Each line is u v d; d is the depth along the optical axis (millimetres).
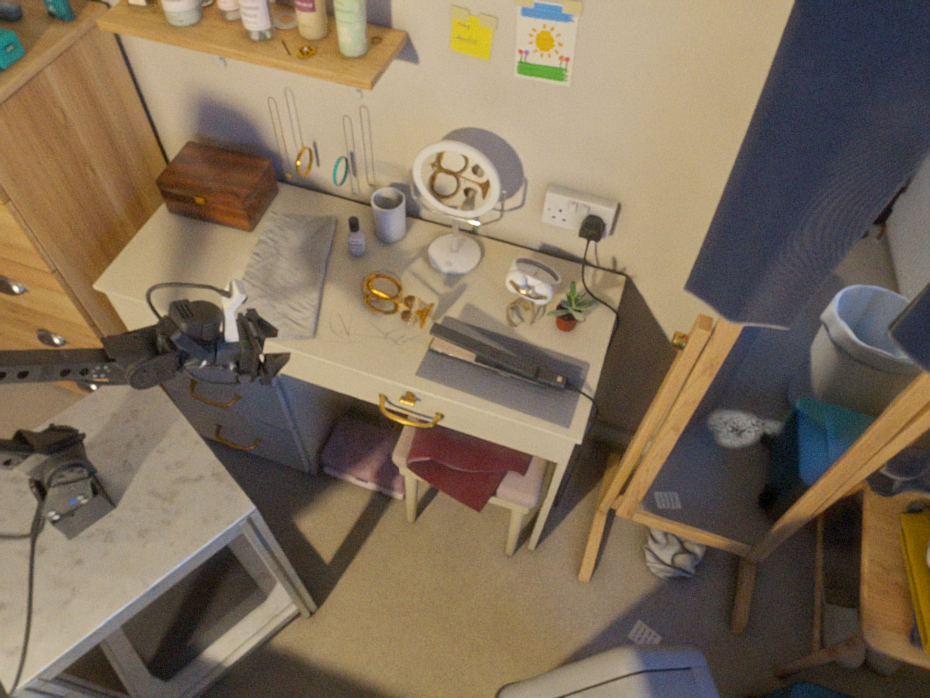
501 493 1536
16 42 1235
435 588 1849
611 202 1365
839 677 1745
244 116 1530
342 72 1140
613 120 1226
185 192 1493
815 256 1018
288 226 1559
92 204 1525
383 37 1205
